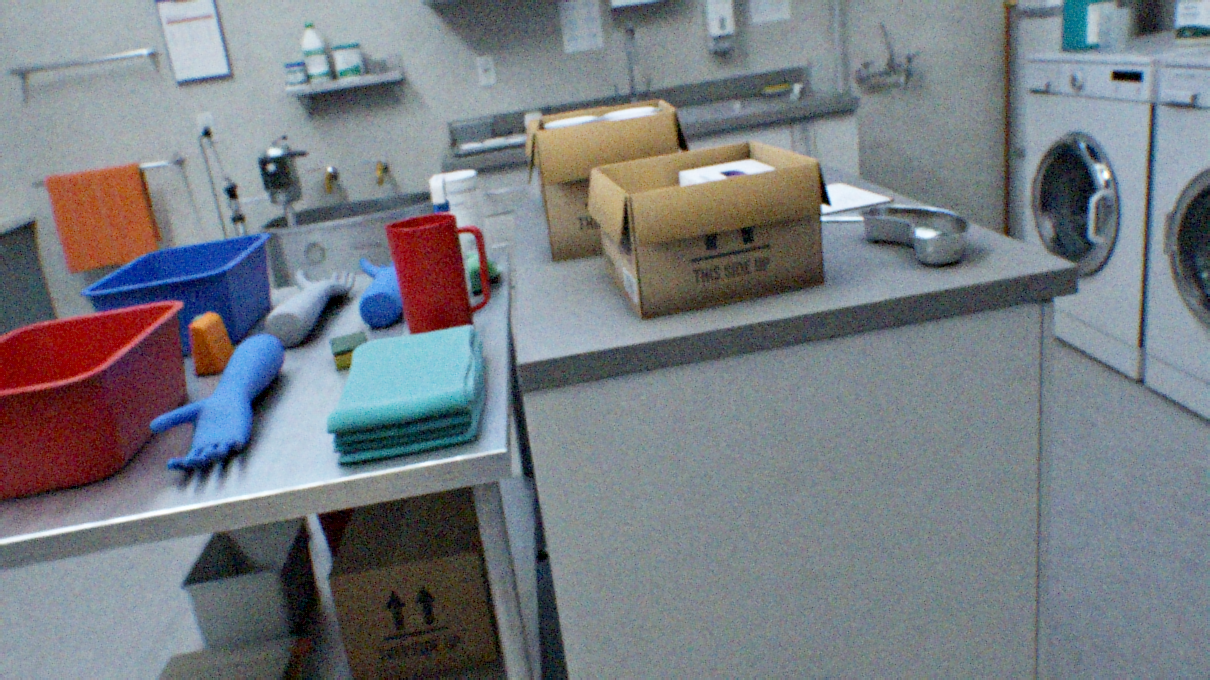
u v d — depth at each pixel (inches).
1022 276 46.64
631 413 46.56
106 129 146.46
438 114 151.33
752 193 47.43
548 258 65.06
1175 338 107.90
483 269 62.78
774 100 144.53
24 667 93.13
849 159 136.63
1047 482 50.44
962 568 51.30
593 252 63.88
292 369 64.36
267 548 80.80
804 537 49.65
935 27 156.18
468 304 64.11
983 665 53.30
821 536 49.75
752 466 48.13
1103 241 116.39
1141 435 104.61
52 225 149.60
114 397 50.64
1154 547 84.94
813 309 46.19
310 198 152.83
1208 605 76.57
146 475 50.19
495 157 129.73
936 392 48.10
